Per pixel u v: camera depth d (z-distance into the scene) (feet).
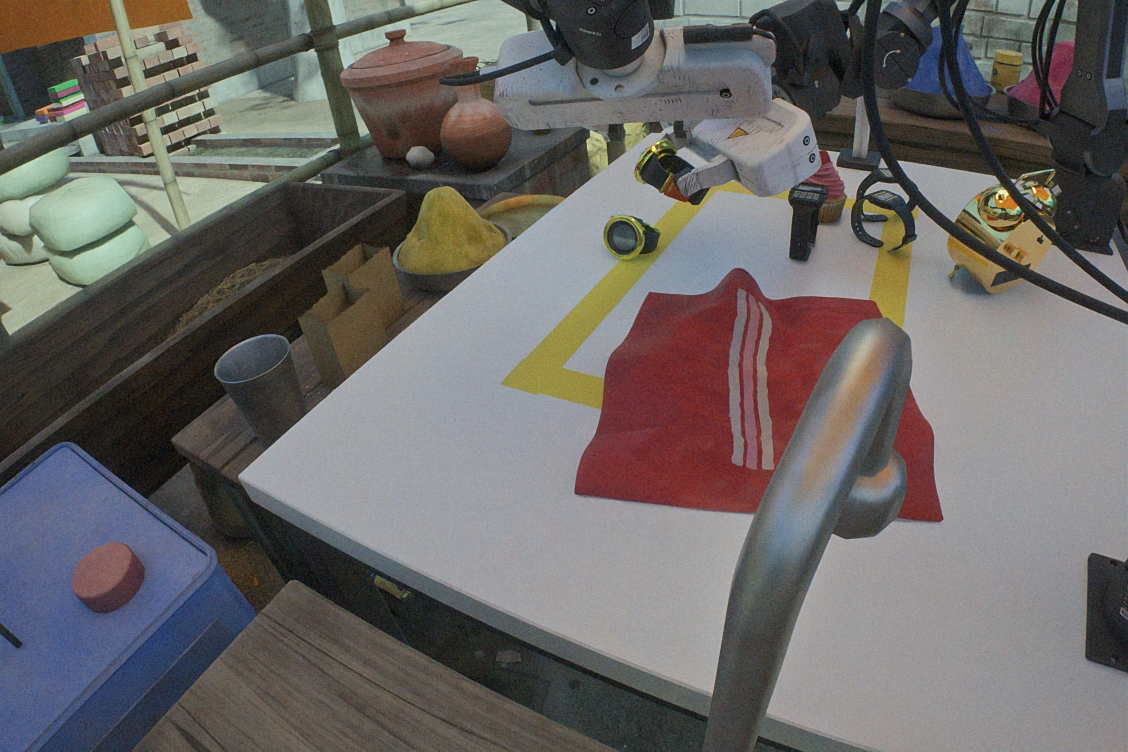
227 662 0.876
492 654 3.659
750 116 1.440
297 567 3.313
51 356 3.625
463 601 1.251
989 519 1.195
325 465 1.554
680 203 2.602
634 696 3.356
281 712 0.808
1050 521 1.161
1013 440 1.359
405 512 1.407
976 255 1.762
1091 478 1.228
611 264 2.231
